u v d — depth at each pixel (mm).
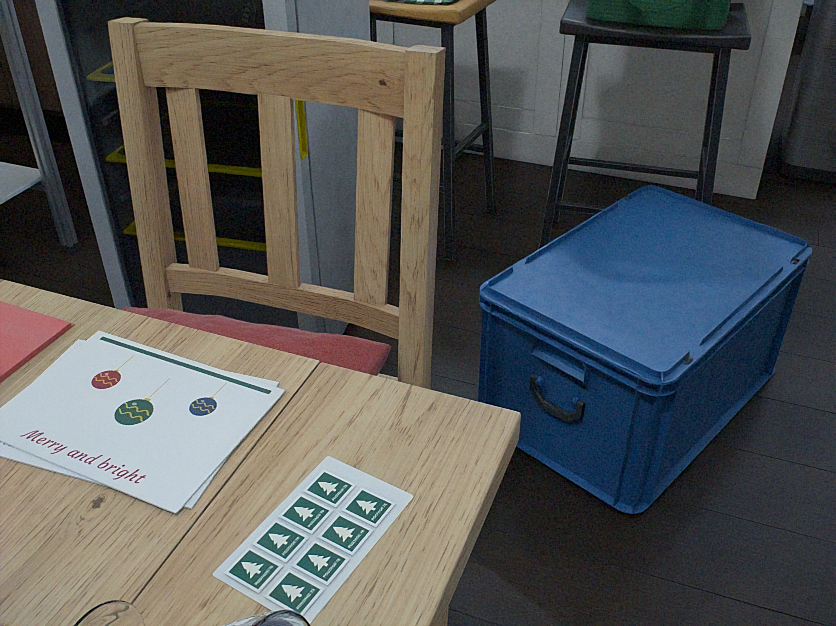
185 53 935
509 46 2479
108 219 1658
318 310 1048
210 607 445
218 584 458
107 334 646
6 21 1837
